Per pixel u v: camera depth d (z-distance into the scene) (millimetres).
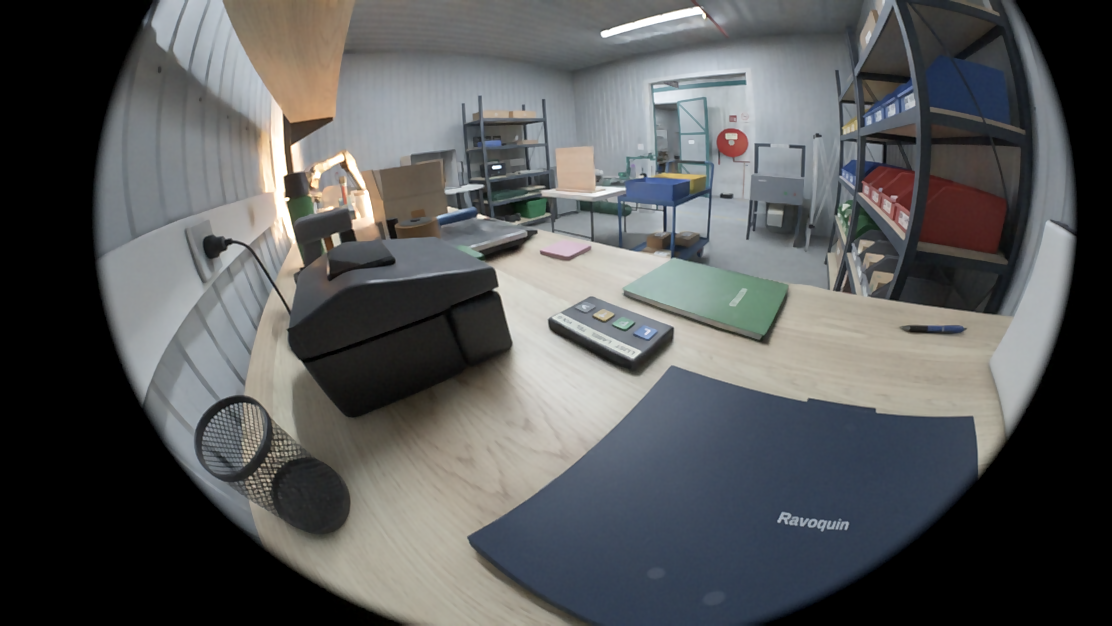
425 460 135
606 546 66
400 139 2887
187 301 91
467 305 250
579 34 2948
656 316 347
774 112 2819
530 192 3890
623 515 88
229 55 211
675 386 200
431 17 1967
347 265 202
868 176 1027
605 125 4540
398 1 1514
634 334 290
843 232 1504
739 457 117
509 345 289
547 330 331
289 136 737
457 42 2731
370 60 2360
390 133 2782
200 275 134
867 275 815
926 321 184
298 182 475
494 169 3456
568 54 3714
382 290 187
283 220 786
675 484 107
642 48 3499
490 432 176
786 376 203
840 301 299
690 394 188
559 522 84
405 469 120
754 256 2455
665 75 3623
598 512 92
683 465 122
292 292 376
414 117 2958
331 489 70
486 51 3216
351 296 167
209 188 216
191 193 153
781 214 2662
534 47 3299
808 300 323
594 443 167
